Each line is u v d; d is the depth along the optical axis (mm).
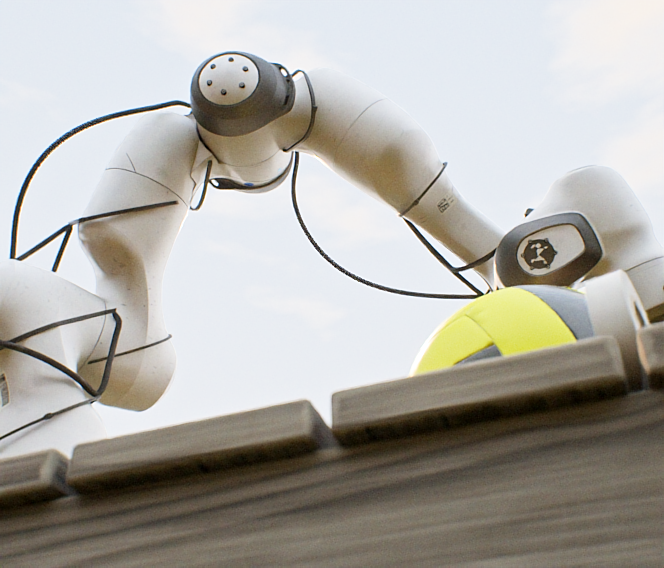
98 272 978
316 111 965
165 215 961
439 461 369
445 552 343
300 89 984
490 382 371
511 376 369
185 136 988
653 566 313
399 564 347
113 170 963
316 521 372
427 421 376
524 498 346
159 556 389
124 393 938
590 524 330
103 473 416
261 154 993
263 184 1066
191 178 992
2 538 427
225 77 923
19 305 851
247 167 1010
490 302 614
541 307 587
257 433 398
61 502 428
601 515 331
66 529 416
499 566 332
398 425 378
